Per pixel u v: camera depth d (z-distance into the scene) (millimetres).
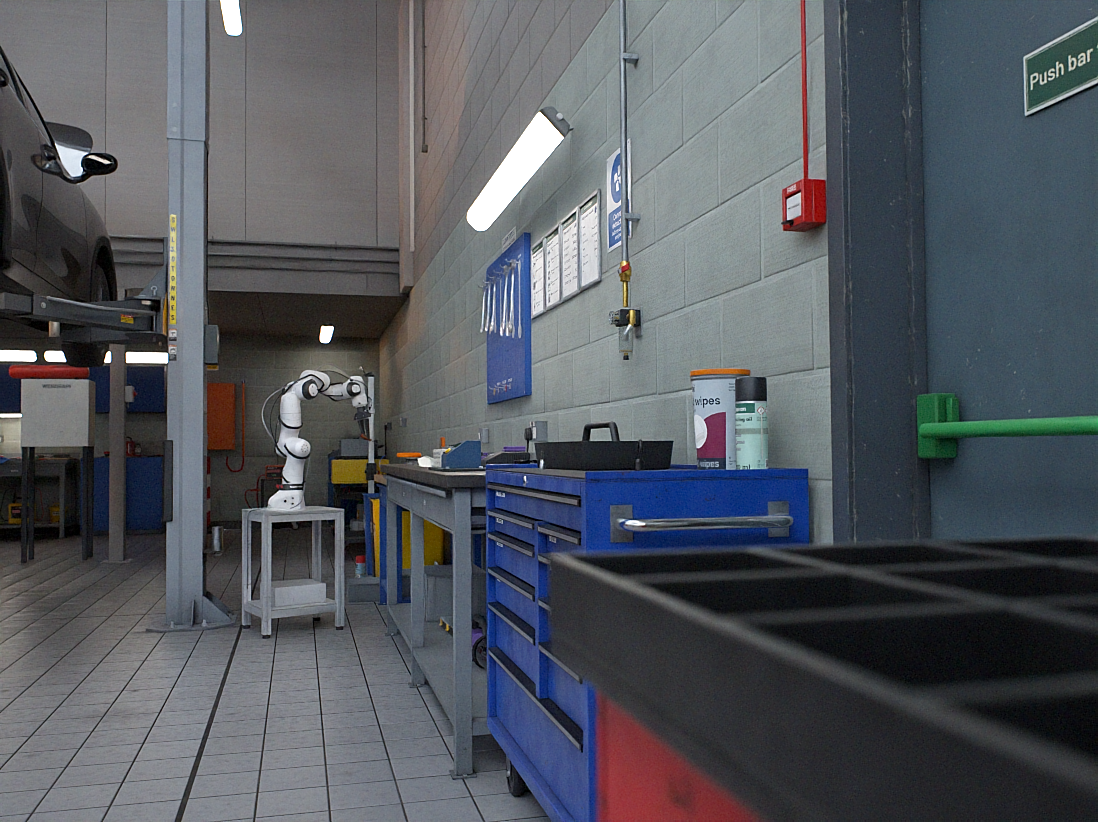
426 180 8026
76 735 3341
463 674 2890
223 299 9410
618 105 3202
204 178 5541
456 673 2885
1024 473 1620
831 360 1896
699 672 330
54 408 8776
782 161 2117
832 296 1893
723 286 2410
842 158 1860
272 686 4014
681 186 2676
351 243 9193
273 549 9638
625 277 2981
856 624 333
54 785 2840
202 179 5505
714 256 2462
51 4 8609
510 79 4839
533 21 4364
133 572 7874
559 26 3928
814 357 1988
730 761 307
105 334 5730
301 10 9152
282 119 9073
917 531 1852
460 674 2887
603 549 1843
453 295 6632
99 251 6669
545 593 2204
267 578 5055
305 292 9071
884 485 1851
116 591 6804
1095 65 1469
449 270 6800
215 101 8929
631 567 534
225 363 12208
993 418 1693
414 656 3943
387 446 11549
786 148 2100
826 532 1940
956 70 1788
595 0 3451
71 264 5701
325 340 12077
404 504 4299
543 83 4183
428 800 2695
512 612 2622
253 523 12219
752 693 291
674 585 428
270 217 9015
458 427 6422
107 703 3769
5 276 4607
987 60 1708
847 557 567
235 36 8993
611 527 1844
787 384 2095
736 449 2012
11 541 10746
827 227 1912
